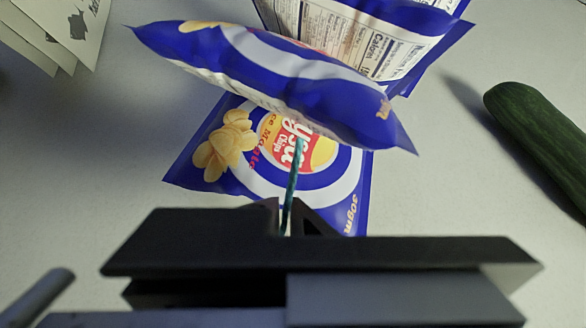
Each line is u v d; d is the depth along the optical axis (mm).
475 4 292
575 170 162
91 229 153
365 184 153
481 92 226
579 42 269
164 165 176
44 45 179
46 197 161
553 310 147
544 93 230
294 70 81
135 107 197
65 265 144
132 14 250
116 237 152
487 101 200
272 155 131
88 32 207
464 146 197
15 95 197
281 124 144
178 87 209
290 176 78
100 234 152
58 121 188
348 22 116
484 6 291
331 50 137
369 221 165
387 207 170
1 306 133
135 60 221
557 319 145
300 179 128
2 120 185
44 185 165
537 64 248
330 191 129
